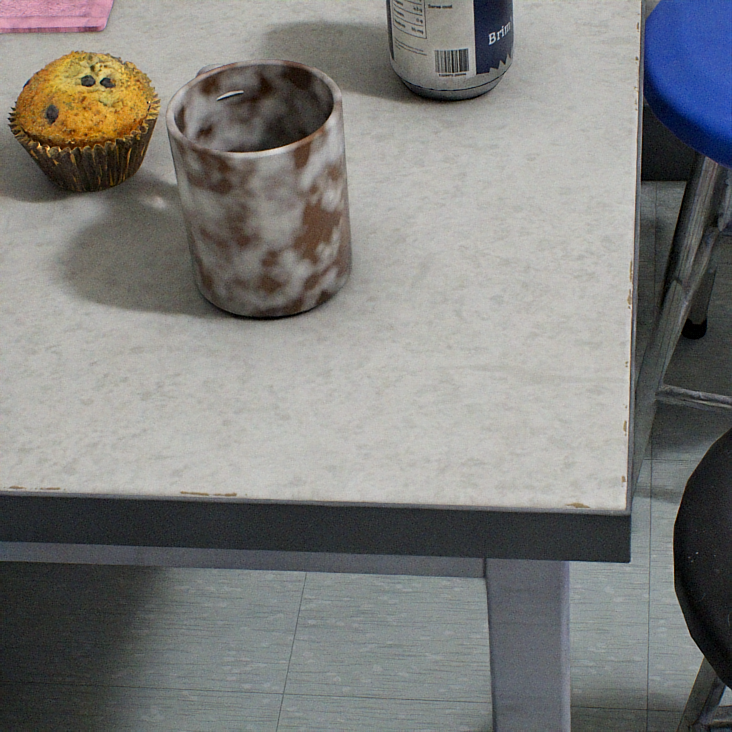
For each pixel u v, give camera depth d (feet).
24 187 3.503
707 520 4.105
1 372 3.133
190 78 3.729
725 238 7.244
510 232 3.314
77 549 3.166
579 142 3.493
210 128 3.200
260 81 3.184
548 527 2.852
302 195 3.043
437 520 2.868
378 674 5.825
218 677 5.857
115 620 6.052
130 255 3.336
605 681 5.750
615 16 3.792
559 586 3.060
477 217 3.351
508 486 2.870
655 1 7.067
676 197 7.447
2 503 2.946
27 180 3.518
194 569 6.188
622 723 5.633
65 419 3.041
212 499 2.896
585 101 3.586
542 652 3.158
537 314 3.152
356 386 3.053
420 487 2.880
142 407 3.049
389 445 2.950
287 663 5.880
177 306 3.227
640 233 7.299
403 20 3.520
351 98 3.643
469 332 3.130
